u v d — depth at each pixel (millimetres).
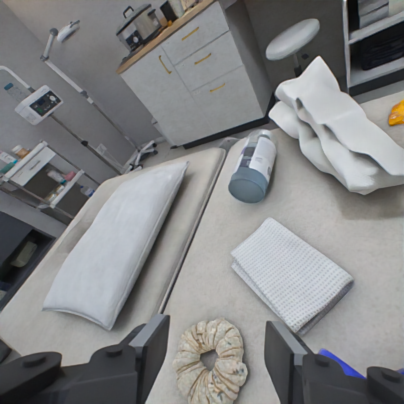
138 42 1579
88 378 52
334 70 1676
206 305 341
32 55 2068
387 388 58
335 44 1545
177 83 1653
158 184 525
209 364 285
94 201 888
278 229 327
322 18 1451
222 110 1748
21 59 1998
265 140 416
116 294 390
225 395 239
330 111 358
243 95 1599
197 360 280
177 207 555
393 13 1122
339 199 335
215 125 1889
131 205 496
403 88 1292
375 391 61
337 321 244
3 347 1668
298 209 362
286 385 76
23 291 713
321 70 400
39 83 2104
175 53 1476
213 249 406
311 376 60
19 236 1614
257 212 403
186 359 280
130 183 599
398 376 61
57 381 57
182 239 492
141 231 457
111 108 2600
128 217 477
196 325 312
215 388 244
